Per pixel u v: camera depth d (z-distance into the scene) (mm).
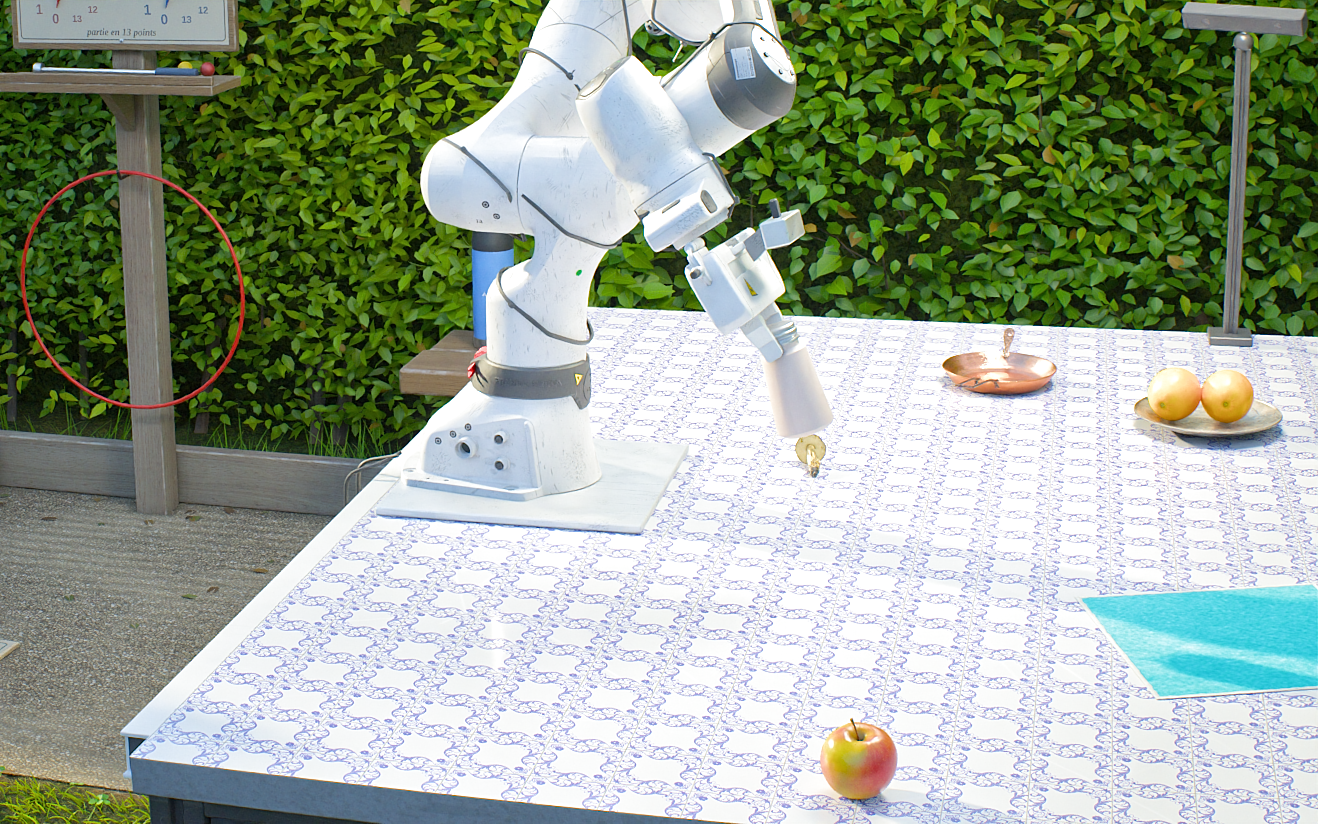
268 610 2148
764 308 2106
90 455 4822
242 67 4763
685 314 3245
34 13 4539
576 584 2187
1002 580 2152
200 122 4917
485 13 4713
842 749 1687
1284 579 2114
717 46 2150
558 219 2374
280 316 4990
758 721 1854
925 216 4524
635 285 4637
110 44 4499
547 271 2392
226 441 4947
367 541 2327
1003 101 4296
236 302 5045
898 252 4585
